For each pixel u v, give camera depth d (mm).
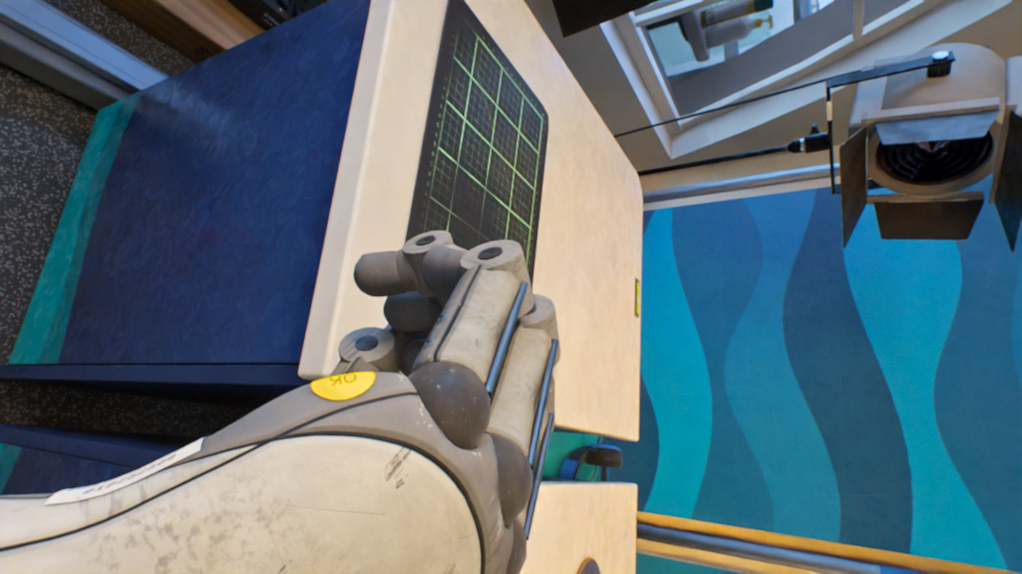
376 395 92
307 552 81
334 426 87
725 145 1836
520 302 131
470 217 531
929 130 848
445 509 93
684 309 1589
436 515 92
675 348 1568
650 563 1438
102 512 78
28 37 801
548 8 1346
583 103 824
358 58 550
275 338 486
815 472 1318
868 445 1283
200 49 1047
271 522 80
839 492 1284
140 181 725
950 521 1177
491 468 102
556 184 718
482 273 133
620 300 907
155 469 84
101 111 873
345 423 87
